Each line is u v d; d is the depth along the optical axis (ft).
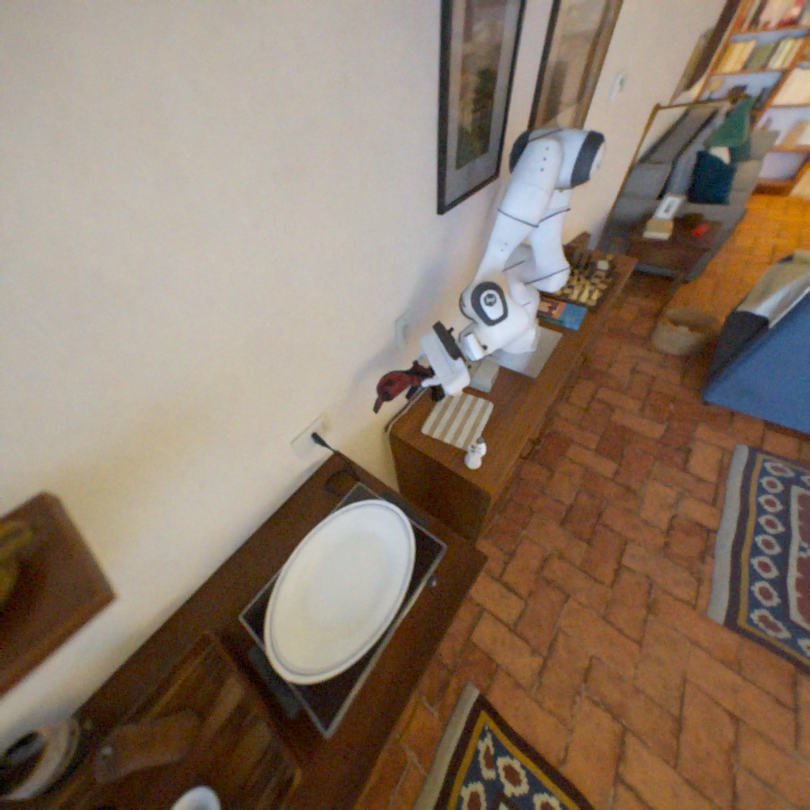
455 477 3.529
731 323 7.240
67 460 1.447
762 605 4.586
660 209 8.062
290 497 2.861
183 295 1.512
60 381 1.312
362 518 2.476
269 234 1.709
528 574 4.979
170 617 2.343
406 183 2.347
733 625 4.463
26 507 1.380
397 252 2.603
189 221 1.410
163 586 2.185
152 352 1.513
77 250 1.195
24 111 1.012
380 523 2.446
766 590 4.688
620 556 5.051
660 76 6.808
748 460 5.894
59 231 1.147
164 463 1.799
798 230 10.676
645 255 7.857
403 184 2.328
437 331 2.769
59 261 1.174
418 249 2.809
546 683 4.199
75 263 1.204
